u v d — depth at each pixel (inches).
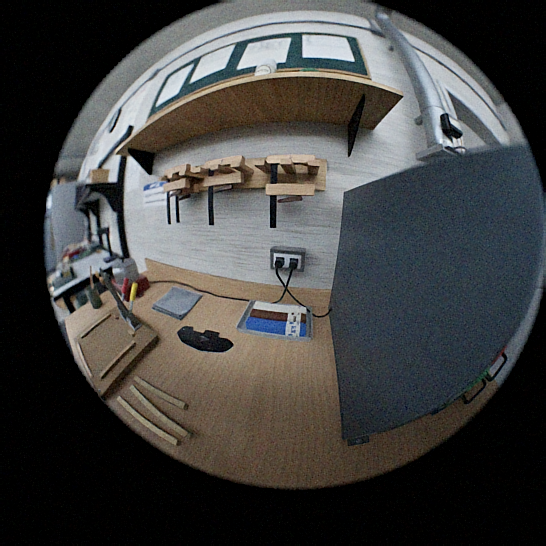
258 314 15.50
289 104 11.32
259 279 20.59
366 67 10.51
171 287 18.98
